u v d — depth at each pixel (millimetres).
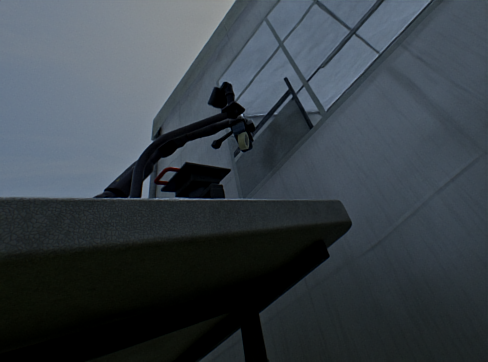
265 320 677
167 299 299
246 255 314
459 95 547
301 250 400
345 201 641
